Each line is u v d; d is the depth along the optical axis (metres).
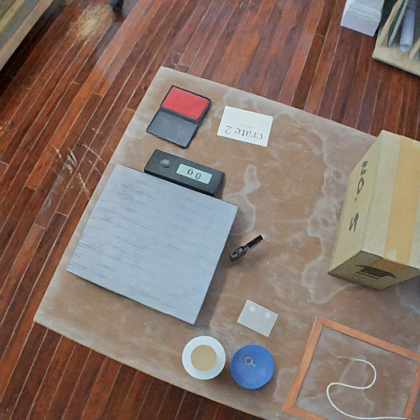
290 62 1.955
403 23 1.946
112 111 1.855
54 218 1.669
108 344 0.772
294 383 0.725
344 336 0.760
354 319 0.785
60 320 0.788
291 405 0.710
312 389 0.725
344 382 0.728
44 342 1.488
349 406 0.711
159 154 0.900
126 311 0.795
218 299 0.803
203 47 1.990
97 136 1.808
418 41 1.799
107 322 0.787
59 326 0.784
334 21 2.065
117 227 0.820
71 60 1.973
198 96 0.959
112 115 1.847
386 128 1.820
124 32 2.035
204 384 0.745
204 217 0.827
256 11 2.085
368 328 0.778
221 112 0.958
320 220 0.861
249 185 0.891
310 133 0.937
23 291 1.558
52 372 1.447
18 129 1.829
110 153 1.776
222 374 0.751
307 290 0.808
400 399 0.711
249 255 0.835
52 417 1.386
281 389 0.740
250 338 0.776
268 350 0.767
